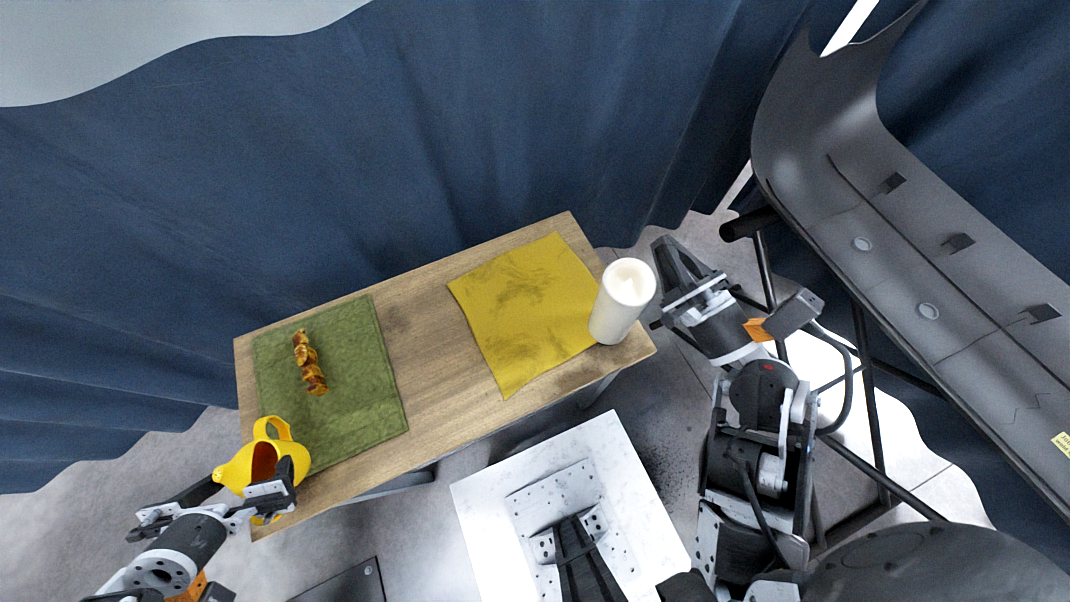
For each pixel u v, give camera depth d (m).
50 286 0.592
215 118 0.524
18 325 0.673
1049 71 0.659
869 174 0.838
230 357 0.949
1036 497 0.944
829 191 0.860
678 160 1.187
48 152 0.473
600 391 1.018
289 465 0.457
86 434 1.045
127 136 0.470
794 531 0.299
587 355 0.620
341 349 0.630
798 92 0.742
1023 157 0.749
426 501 1.216
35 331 0.697
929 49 0.796
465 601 1.098
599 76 0.710
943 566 0.146
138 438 1.183
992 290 0.718
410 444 0.564
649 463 1.252
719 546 0.316
